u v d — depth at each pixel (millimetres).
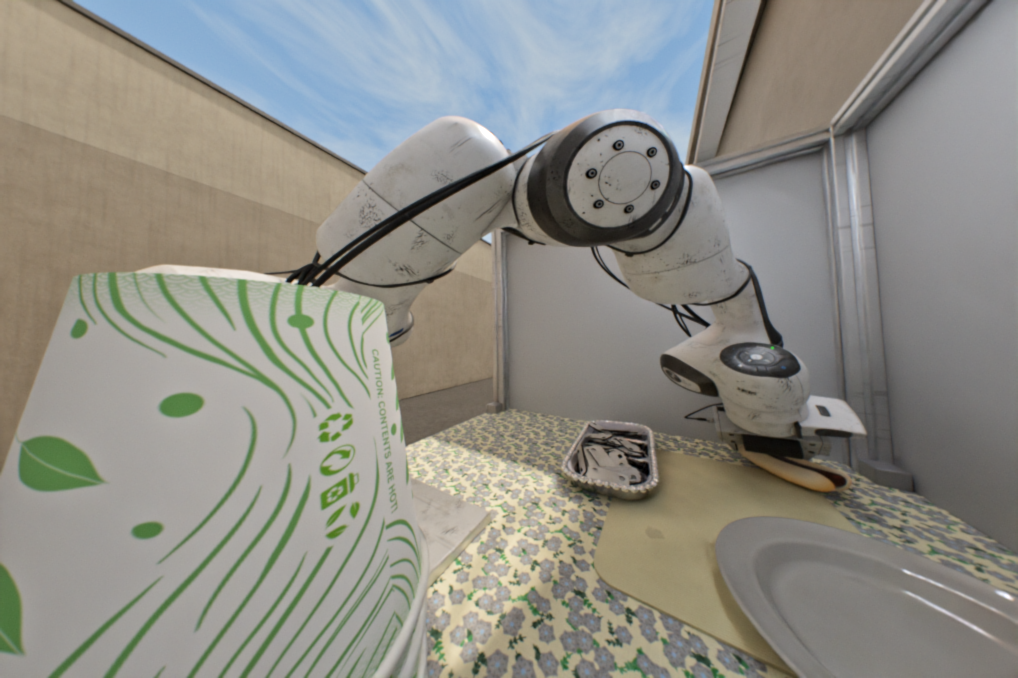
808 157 493
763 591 208
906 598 213
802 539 258
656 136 144
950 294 316
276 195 2466
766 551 248
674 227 227
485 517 311
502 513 335
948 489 328
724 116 440
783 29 800
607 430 557
